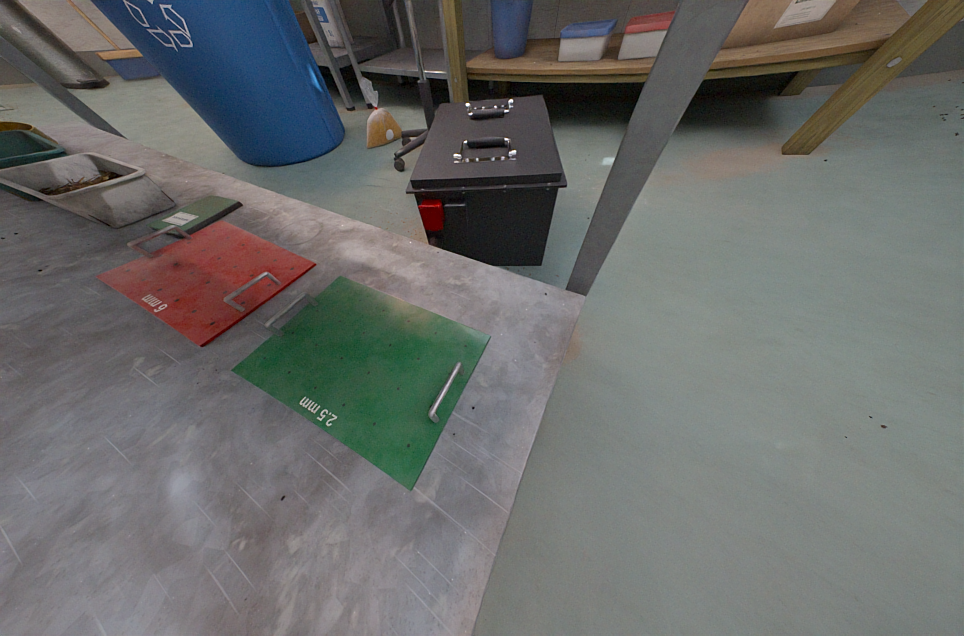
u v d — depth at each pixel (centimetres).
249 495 29.7
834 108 90.1
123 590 26.9
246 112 116.3
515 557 40.5
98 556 28.6
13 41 201.9
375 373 36.3
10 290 53.2
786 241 75.0
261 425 34.0
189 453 33.0
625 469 45.8
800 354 56.1
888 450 46.6
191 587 26.3
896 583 38.9
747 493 43.5
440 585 24.2
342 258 53.3
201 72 106.7
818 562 39.6
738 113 124.1
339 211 105.5
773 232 77.5
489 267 48.3
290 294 48.0
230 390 37.4
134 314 47.7
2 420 38.2
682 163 104.9
